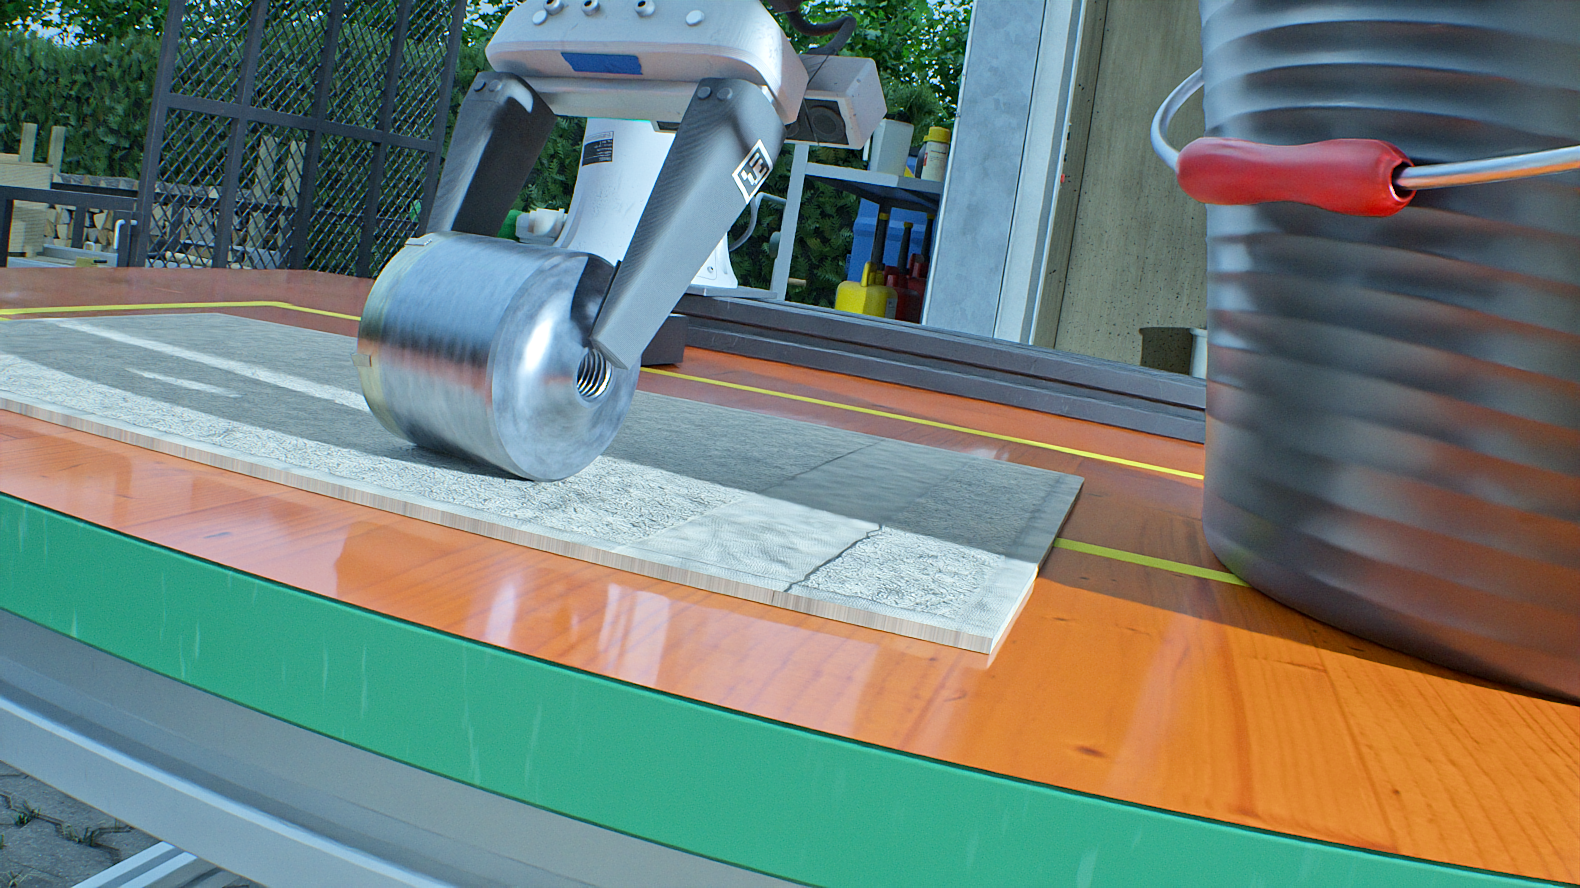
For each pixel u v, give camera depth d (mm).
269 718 276
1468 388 317
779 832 234
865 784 228
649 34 384
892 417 736
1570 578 306
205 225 6440
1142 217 4420
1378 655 346
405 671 252
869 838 229
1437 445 327
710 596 305
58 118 7518
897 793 227
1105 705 267
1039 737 242
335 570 273
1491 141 299
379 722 255
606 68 401
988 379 933
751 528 368
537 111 422
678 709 236
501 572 296
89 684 293
